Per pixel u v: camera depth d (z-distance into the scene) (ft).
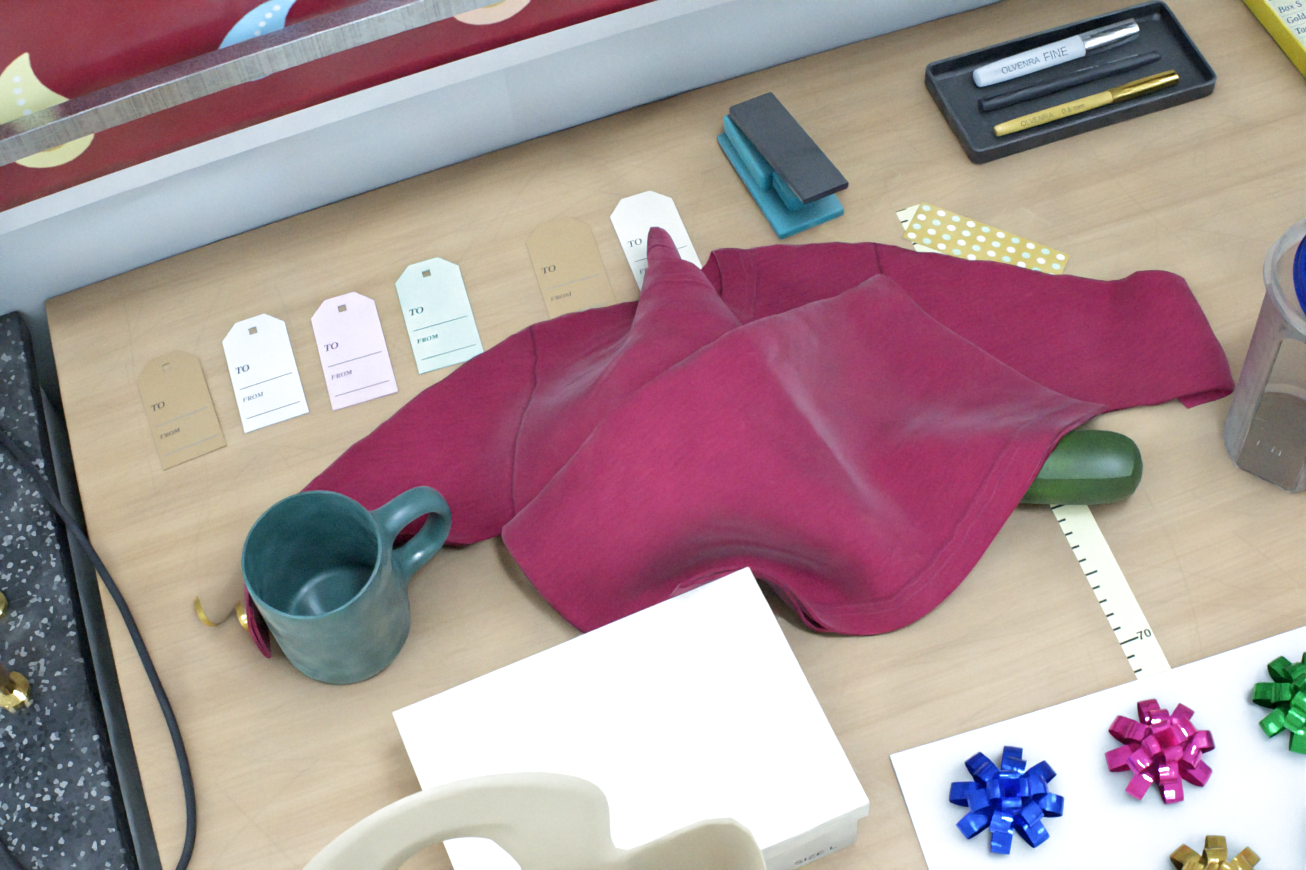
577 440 3.663
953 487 3.652
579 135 4.337
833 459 3.587
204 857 3.485
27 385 4.086
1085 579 3.664
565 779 2.345
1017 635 3.613
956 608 3.652
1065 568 3.680
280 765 3.575
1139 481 3.624
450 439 3.915
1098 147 4.222
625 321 4.019
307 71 3.131
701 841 2.674
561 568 3.619
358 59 3.150
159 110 2.982
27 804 3.561
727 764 3.260
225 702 3.652
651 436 3.519
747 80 4.391
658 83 4.338
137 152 3.144
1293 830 3.353
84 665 3.723
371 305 4.123
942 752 3.493
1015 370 3.900
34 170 3.088
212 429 3.984
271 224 4.268
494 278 4.140
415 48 3.176
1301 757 3.426
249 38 3.020
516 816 2.376
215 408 4.015
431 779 3.282
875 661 3.607
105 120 2.955
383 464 3.896
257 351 4.081
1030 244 4.088
